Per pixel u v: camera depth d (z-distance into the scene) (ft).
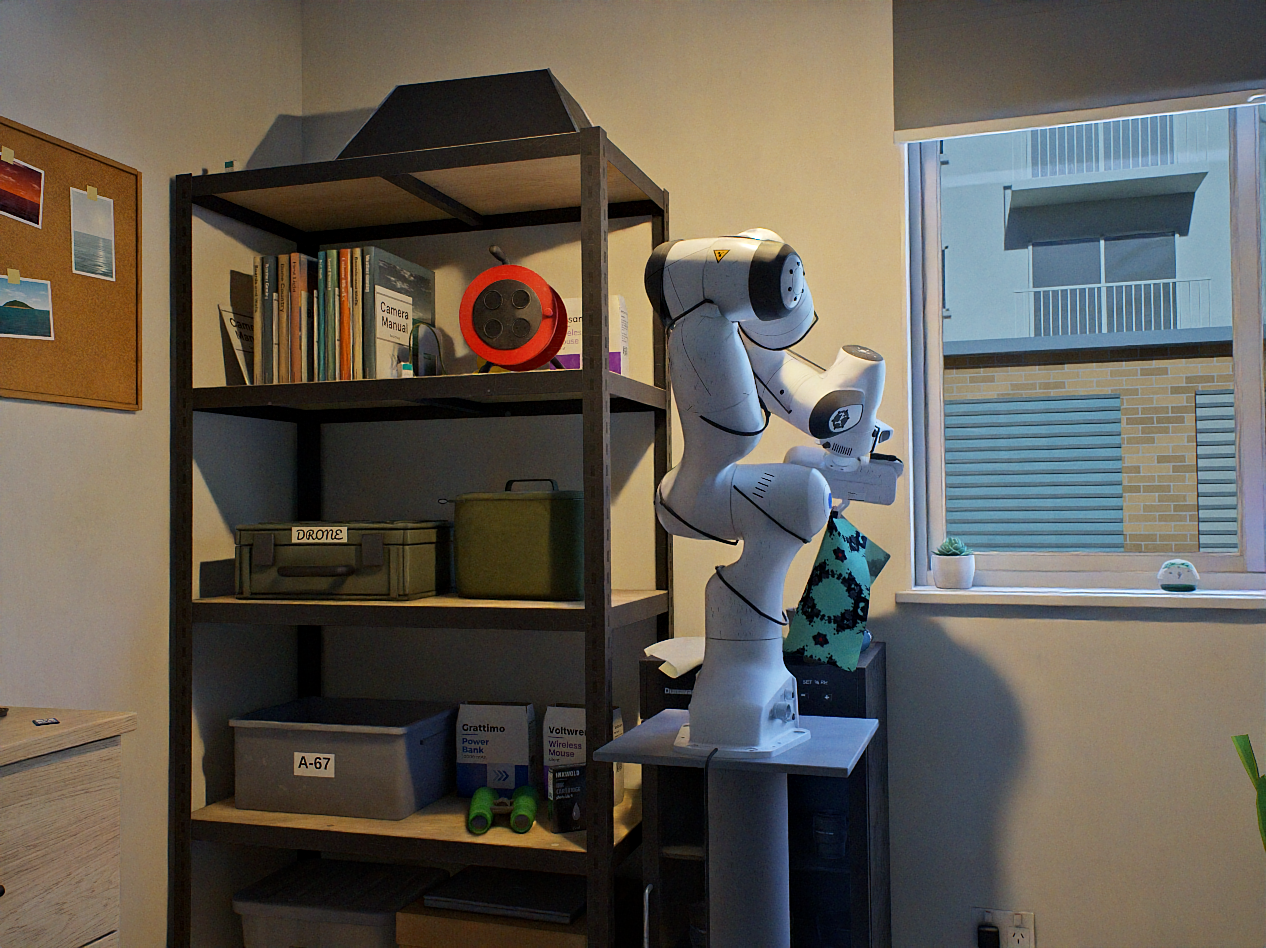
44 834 4.177
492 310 7.052
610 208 8.122
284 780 7.440
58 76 6.668
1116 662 7.108
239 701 8.124
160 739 7.359
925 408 7.980
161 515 7.400
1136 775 7.059
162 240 7.462
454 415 8.458
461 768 7.767
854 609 6.388
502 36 8.493
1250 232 7.296
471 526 7.232
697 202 8.003
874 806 6.593
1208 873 6.928
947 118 7.439
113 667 6.980
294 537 7.375
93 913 4.395
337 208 8.193
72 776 4.305
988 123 7.334
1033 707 7.249
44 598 6.489
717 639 5.237
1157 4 7.076
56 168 6.577
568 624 6.595
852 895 6.284
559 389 6.647
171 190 7.554
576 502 7.004
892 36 7.621
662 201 7.869
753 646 5.175
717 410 4.868
